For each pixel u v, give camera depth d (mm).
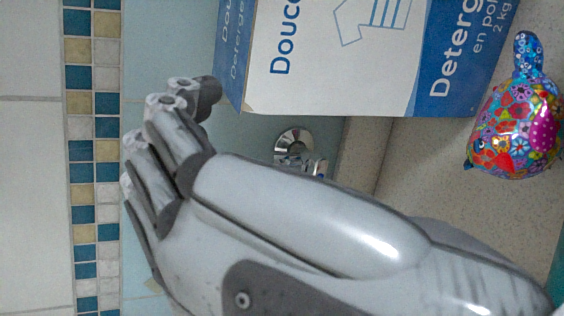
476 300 64
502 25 394
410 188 533
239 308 77
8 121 417
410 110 403
